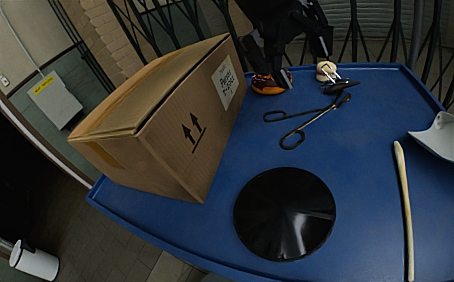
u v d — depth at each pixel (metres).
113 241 1.009
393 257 0.109
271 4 0.148
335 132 0.251
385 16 1.450
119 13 0.785
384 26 1.561
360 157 0.205
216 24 2.767
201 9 2.608
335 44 2.015
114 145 0.184
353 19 0.420
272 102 0.367
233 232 0.203
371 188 0.170
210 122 0.269
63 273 0.885
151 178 0.229
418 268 0.086
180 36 2.309
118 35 0.823
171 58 0.338
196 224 0.228
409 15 1.220
